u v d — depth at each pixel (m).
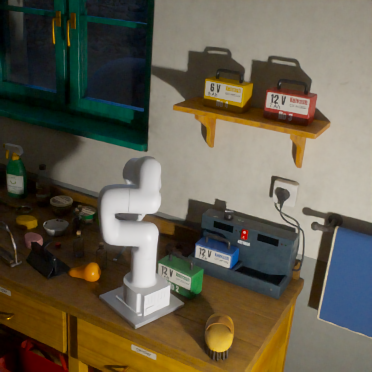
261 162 1.907
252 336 1.628
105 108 2.309
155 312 1.683
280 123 1.670
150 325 1.642
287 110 1.670
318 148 1.790
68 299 1.736
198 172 2.046
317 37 1.678
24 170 2.384
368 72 1.639
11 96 2.589
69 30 2.229
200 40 1.872
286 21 1.708
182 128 2.019
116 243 1.620
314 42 1.687
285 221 1.863
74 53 2.296
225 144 1.953
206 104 1.804
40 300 1.775
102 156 2.252
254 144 1.897
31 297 1.793
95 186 2.325
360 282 1.742
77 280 1.842
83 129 2.237
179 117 2.010
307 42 1.697
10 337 2.603
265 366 1.781
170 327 1.640
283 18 1.710
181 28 1.893
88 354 1.759
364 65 1.638
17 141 2.468
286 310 1.790
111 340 1.683
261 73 1.803
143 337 1.595
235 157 1.950
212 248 1.910
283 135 1.835
